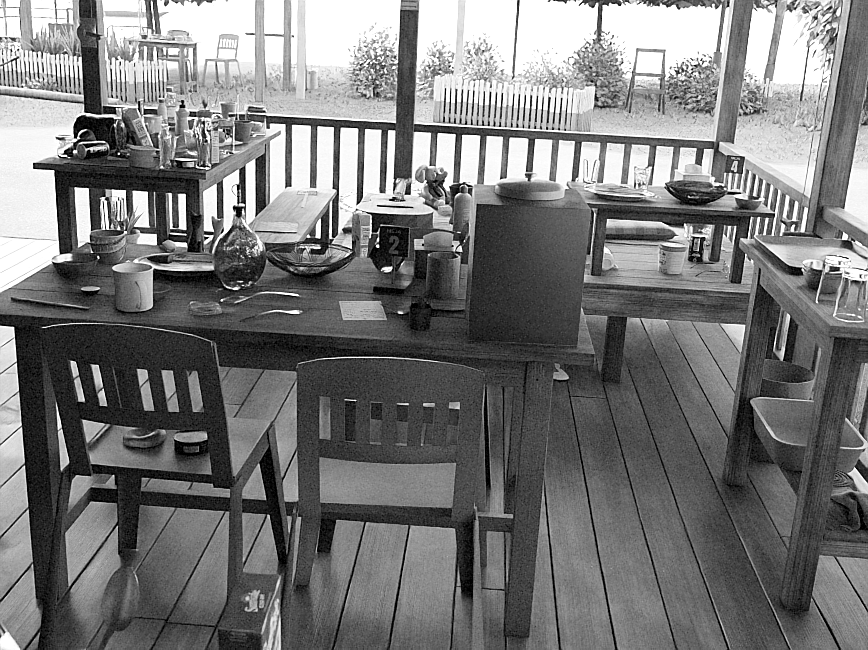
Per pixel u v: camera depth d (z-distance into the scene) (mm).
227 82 15466
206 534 2793
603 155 5445
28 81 13498
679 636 2446
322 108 13379
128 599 935
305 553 2537
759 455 3427
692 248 4315
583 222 2082
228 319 2230
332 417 1958
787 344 3883
